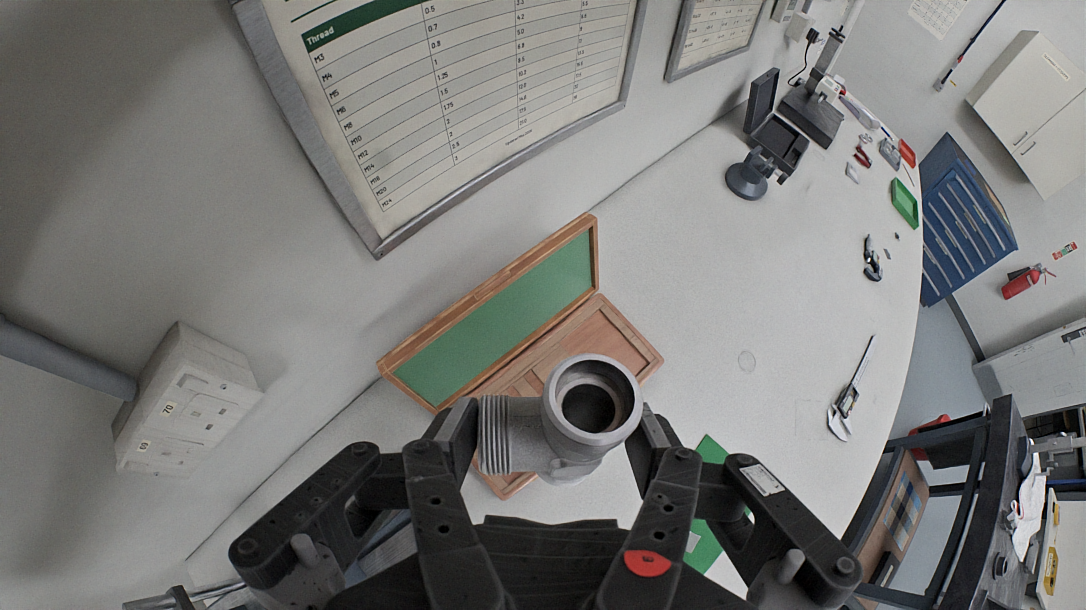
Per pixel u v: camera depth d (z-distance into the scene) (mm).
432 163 239
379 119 179
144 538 179
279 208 176
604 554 58
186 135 95
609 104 335
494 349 388
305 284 237
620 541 61
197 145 104
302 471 376
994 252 663
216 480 276
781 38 546
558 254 353
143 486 165
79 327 75
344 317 302
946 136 841
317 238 218
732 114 659
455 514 63
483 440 127
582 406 147
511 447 128
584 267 402
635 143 474
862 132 718
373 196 221
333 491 70
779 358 431
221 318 186
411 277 340
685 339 446
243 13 70
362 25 122
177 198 111
